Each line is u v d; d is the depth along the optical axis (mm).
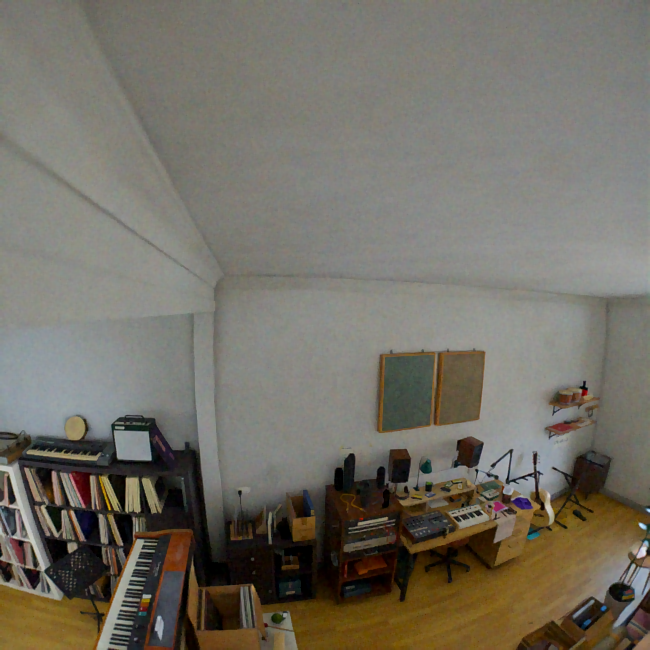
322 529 2818
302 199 749
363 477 2886
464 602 2191
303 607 2291
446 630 1901
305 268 2078
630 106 236
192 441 2517
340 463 2823
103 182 422
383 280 2740
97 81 251
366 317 2817
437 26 215
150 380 2423
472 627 1875
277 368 2659
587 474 3430
